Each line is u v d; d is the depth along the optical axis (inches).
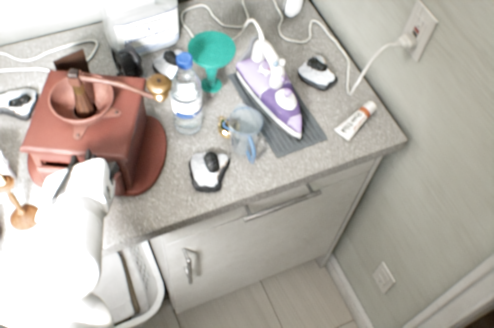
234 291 75.11
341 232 67.11
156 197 42.19
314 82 48.89
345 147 45.85
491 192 39.75
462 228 44.54
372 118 47.73
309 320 73.51
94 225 26.84
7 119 45.40
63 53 49.79
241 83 48.39
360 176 53.65
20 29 49.88
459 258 46.33
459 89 39.42
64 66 44.13
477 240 43.17
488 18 34.65
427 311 53.29
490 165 38.91
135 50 45.94
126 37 47.34
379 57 47.98
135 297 72.83
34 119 38.73
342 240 69.84
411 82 44.68
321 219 59.72
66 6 49.87
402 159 49.84
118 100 40.10
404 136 46.85
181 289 59.82
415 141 46.90
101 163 31.37
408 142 47.99
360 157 45.51
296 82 49.51
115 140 38.15
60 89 38.83
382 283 62.00
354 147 45.90
